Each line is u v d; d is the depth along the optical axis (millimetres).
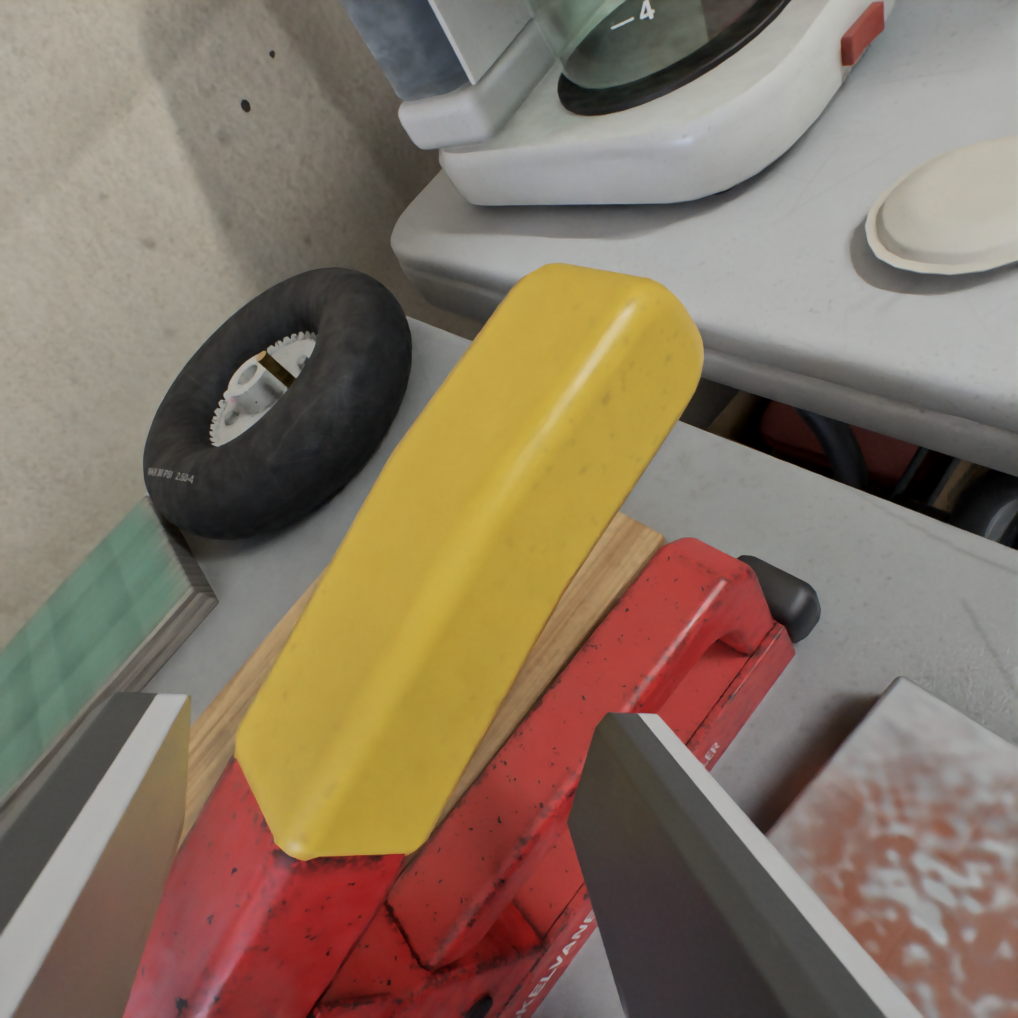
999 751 143
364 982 127
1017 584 174
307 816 85
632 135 308
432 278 473
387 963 132
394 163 552
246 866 89
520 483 82
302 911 91
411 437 95
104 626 373
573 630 215
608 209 369
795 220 288
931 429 232
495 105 377
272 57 465
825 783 157
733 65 295
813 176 297
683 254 315
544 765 142
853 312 247
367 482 350
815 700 184
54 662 381
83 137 420
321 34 478
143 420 516
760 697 189
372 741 85
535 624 96
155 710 63
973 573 181
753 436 981
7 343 441
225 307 517
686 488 244
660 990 60
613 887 71
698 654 150
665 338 87
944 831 141
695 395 988
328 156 517
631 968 65
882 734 156
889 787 149
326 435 321
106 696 343
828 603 196
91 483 512
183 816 73
